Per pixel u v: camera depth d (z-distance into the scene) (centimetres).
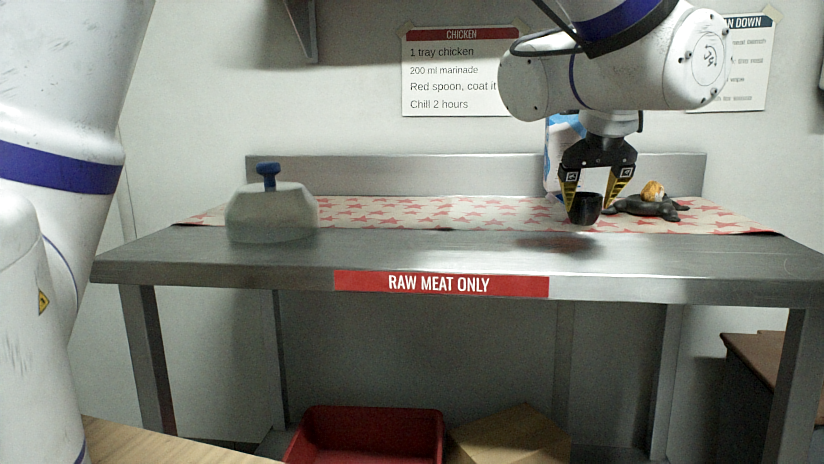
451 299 133.8
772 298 64.6
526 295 69.2
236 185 134.7
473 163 121.4
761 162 114.3
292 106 127.1
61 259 38.9
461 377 139.2
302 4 115.6
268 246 83.5
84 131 41.2
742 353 107.1
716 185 117.0
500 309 132.5
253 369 148.7
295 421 151.1
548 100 62.5
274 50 124.2
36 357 29.2
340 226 95.5
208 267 75.7
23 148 37.3
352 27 120.1
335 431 125.9
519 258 74.4
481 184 122.4
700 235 84.4
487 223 95.1
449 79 119.3
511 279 69.0
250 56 125.4
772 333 115.6
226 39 125.3
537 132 119.9
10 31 36.6
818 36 106.6
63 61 38.5
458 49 117.3
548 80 61.3
